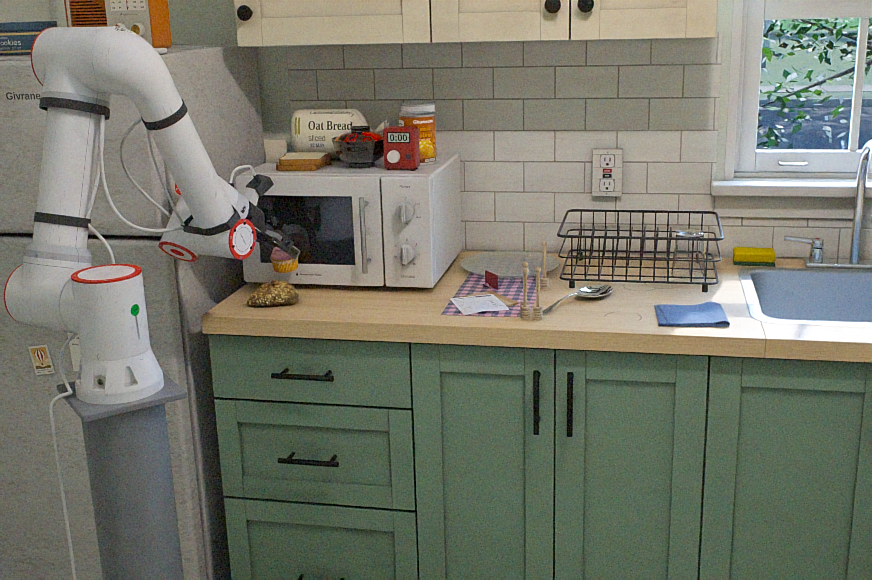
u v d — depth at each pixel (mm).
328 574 2294
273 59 2606
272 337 2148
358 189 2220
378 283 2272
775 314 2387
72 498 2323
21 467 2329
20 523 2375
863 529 1995
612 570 2143
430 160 2339
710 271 2374
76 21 2198
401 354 2096
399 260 2246
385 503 2203
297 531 2280
